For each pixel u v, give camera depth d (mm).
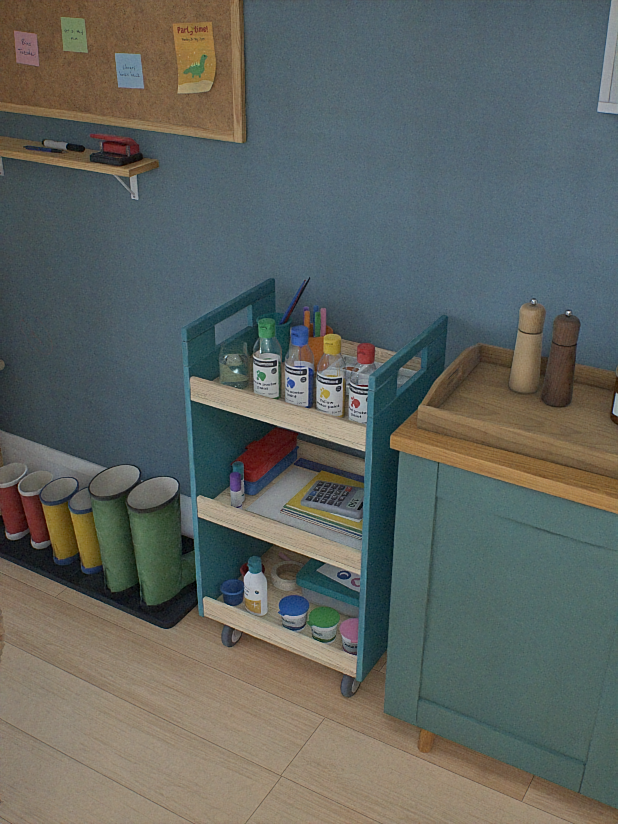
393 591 1832
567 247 1832
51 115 2338
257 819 1905
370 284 2093
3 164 2518
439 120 1859
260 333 1914
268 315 2148
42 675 2257
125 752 2054
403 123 1899
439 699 1900
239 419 2204
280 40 1961
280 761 2037
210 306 2352
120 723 2128
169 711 2161
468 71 1789
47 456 2908
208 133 2125
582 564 1600
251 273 2246
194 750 2062
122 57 2165
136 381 2595
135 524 2315
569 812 1919
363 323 2144
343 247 2089
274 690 2222
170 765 2025
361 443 1824
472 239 1926
